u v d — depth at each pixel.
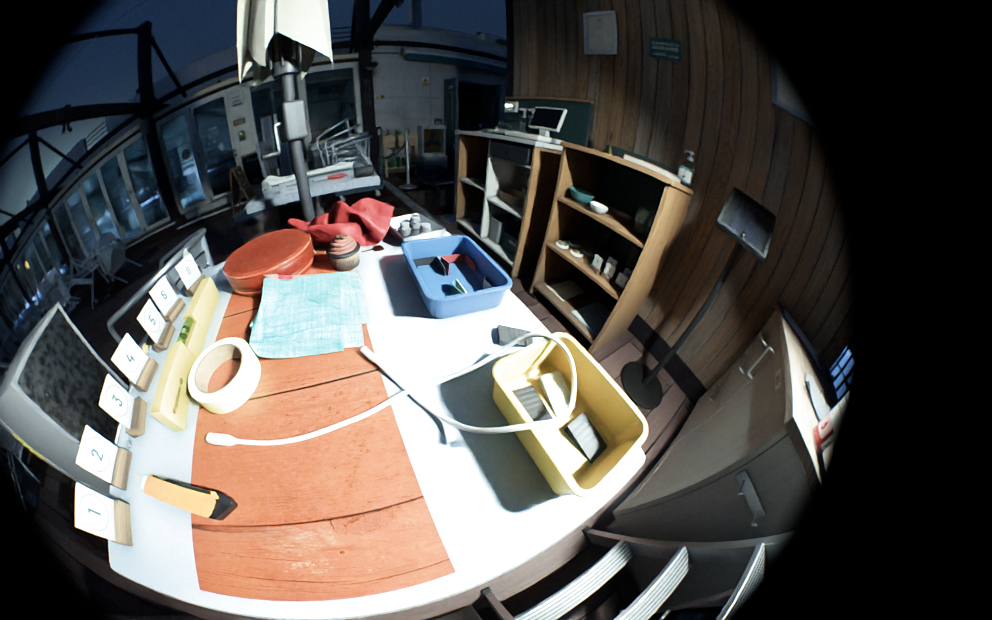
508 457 0.201
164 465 0.159
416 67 3.323
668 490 0.314
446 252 0.465
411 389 0.254
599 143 1.051
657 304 1.005
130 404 0.182
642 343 1.143
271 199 1.002
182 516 0.122
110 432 0.412
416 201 3.052
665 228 0.653
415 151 4.179
